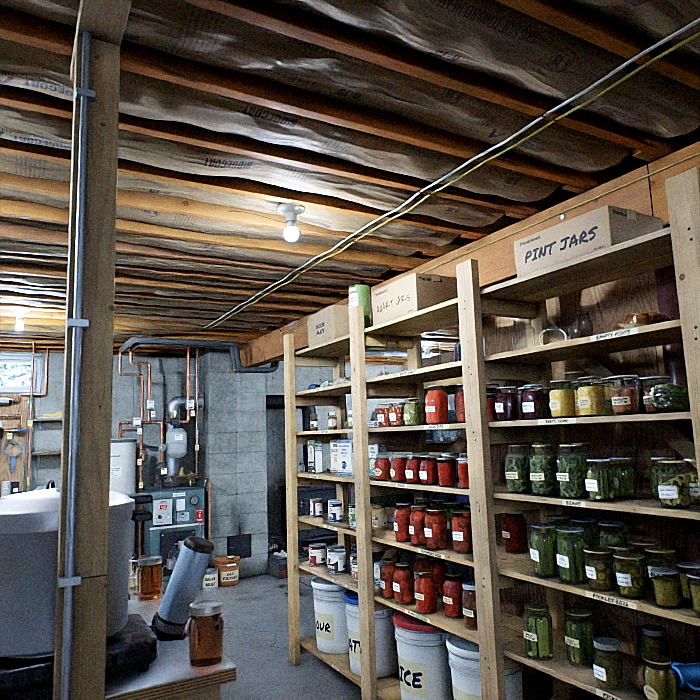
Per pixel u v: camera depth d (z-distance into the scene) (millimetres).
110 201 1270
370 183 2237
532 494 2081
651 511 1645
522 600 2686
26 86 1539
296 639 3560
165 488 5518
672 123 1804
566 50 1476
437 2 1285
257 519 5969
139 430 5447
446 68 1557
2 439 5412
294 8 1346
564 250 1961
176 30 1368
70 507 1138
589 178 2279
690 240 1539
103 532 1175
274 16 1316
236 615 4584
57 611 1119
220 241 2797
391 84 1633
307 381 7031
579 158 2055
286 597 5052
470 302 2284
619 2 1308
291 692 3170
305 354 3800
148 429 6070
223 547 5764
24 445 5491
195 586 1503
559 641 2176
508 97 1661
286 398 3803
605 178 2329
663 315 1796
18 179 2128
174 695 1234
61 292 3654
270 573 5897
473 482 2228
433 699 2598
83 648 1131
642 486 2196
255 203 2410
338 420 3939
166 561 5360
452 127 1858
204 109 1677
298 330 4676
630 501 1800
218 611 1325
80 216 1219
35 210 2422
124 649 1262
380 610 2907
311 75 1567
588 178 2276
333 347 3538
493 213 2561
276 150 1968
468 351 2283
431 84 1654
